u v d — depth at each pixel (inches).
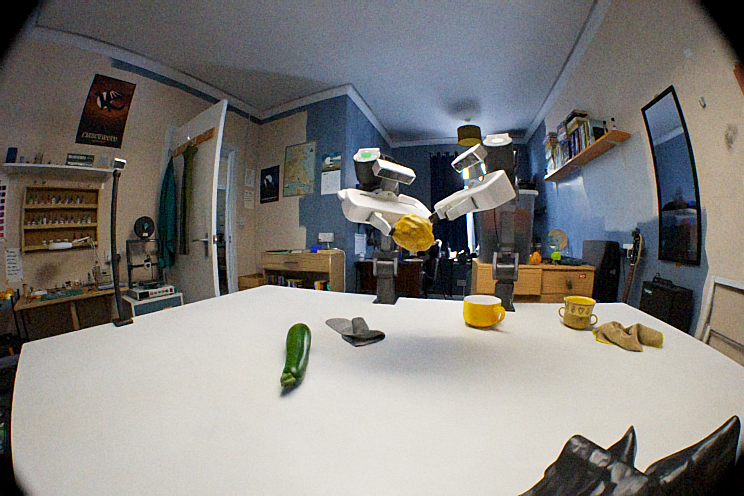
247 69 64.73
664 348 9.91
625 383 8.69
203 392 11.10
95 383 7.85
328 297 36.40
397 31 52.49
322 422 10.23
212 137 51.70
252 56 58.22
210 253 53.68
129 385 9.31
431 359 16.89
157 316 22.31
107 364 10.34
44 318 22.64
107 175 39.80
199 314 25.07
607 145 40.86
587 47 35.03
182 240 53.13
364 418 10.66
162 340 16.64
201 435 7.75
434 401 11.84
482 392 12.12
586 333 17.33
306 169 94.42
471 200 14.95
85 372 8.24
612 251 42.36
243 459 7.05
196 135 54.57
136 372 10.90
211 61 54.81
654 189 27.43
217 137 50.93
